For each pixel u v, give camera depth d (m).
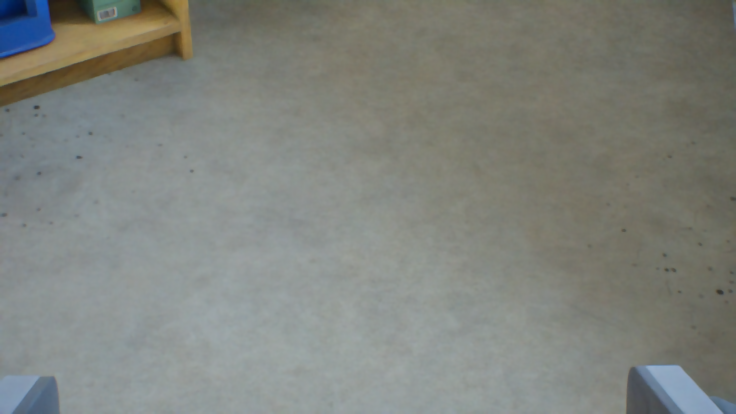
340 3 2.116
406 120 1.845
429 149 1.788
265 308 1.527
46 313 1.519
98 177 1.733
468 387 1.426
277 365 1.452
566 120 1.847
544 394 1.418
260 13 2.089
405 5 2.112
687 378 0.182
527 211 1.678
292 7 2.105
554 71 1.952
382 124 1.836
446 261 1.597
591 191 1.713
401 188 1.716
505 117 1.852
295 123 1.837
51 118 1.844
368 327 1.502
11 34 1.829
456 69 1.955
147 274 1.575
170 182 1.724
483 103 1.881
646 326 1.506
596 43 2.018
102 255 1.603
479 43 2.017
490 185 1.723
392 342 1.483
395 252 1.611
